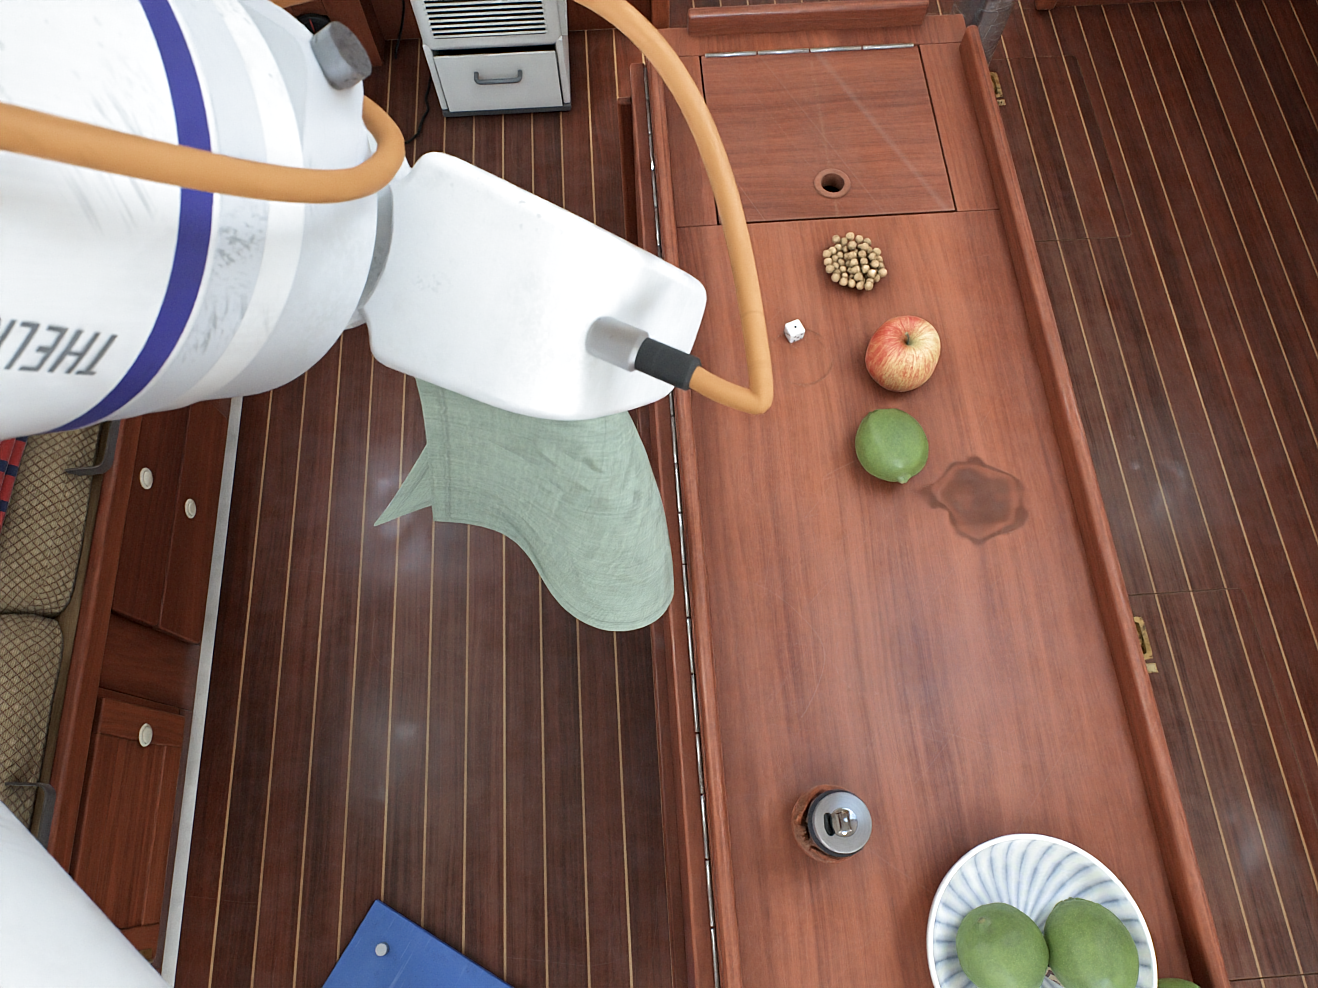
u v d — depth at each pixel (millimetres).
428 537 1592
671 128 989
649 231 961
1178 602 1551
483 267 221
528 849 1404
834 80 1015
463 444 496
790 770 741
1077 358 1727
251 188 139
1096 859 666
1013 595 796
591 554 576
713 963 705
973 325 898
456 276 223
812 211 948
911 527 819
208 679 1500
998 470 839
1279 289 1785
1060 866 689
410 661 1511
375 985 1324
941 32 1042
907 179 964
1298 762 1454
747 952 692
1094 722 756
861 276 894
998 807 731
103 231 135
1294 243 1826
